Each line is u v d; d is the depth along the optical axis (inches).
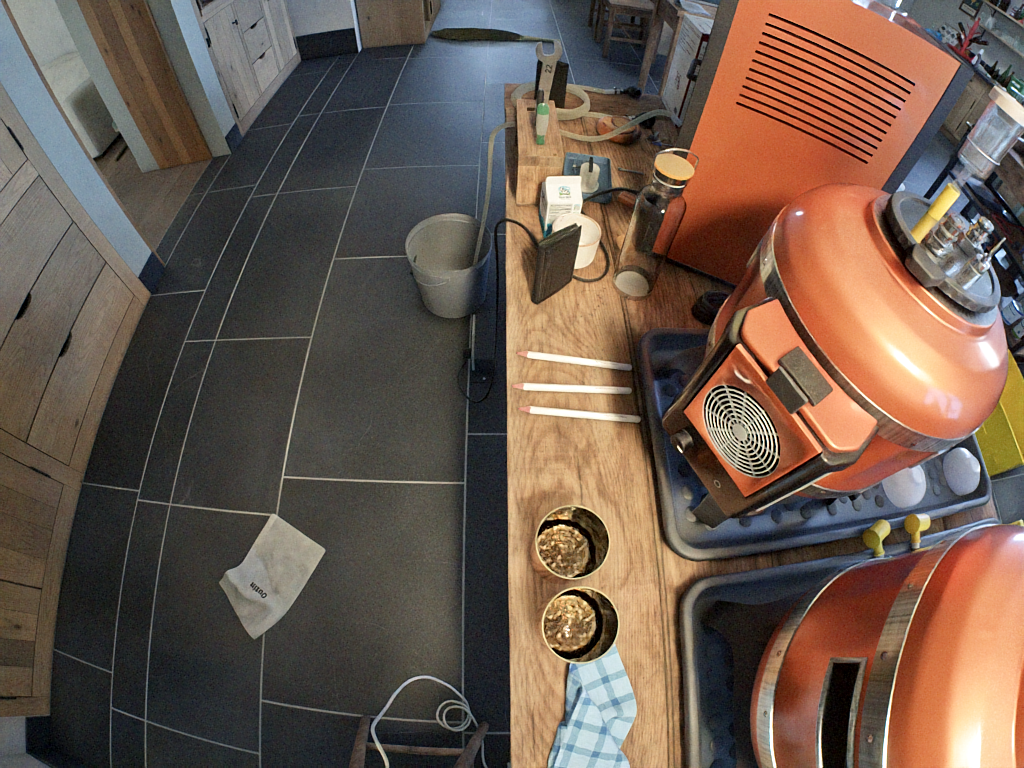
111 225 53.99
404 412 57.72
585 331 27.50
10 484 36.11
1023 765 3.95
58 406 45.75
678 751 16.67
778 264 13.40
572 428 24.47
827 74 15.29
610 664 18.78
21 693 29.81
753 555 21.28
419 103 95.49
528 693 18.14
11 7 59.75
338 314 64.76
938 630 7.20
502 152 85.26
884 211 11.57
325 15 101.14
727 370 13.10
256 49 86.82
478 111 93.63
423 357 61.66
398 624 45.60
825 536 20.54
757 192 22.63
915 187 97.45
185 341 61.98
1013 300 61.77
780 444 12.13
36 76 31.21
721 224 25.64
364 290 67.00
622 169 35.61
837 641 10.66
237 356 60.88
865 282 10.84
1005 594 6.54
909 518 20.32
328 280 67.88
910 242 10.13
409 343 62.66
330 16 101.71
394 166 82.41
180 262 70.13
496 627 45.97
